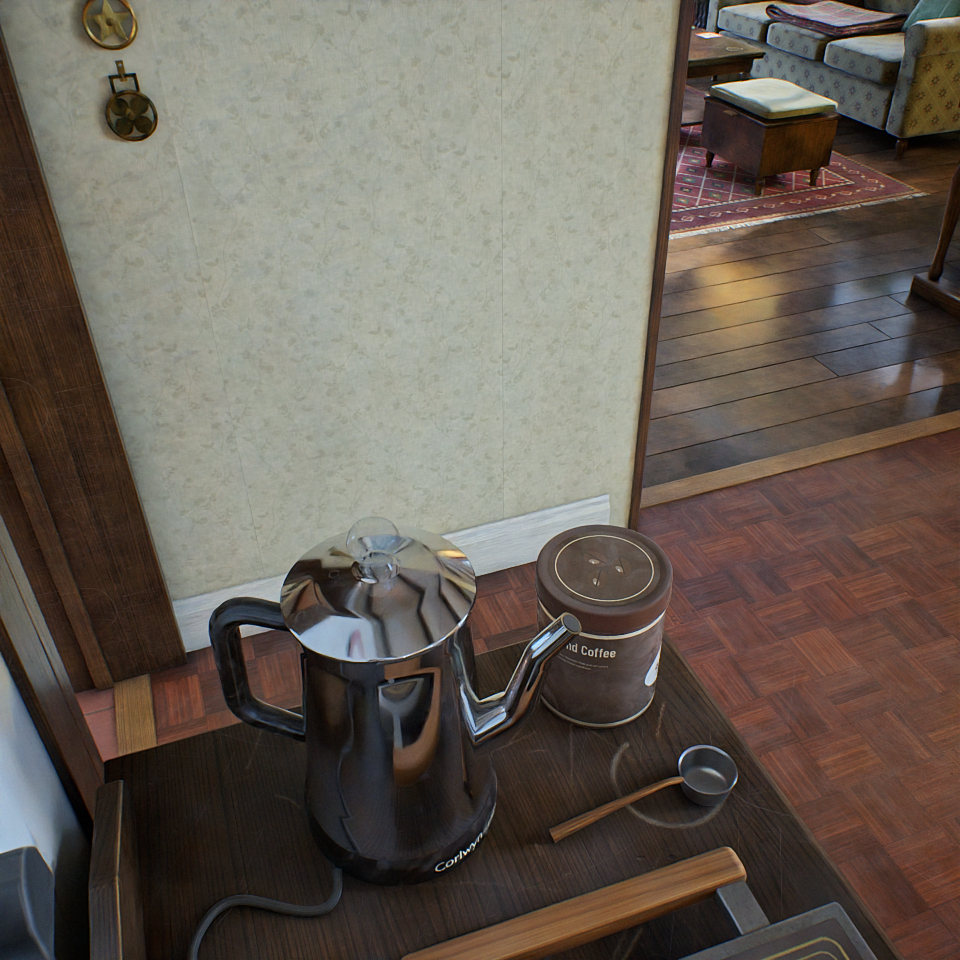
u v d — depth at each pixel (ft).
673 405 8.803
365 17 4.572
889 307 10.353
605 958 1.871
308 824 2.128
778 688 6.023
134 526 5.546
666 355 9.577
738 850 2.056
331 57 4.620
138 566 5.715
